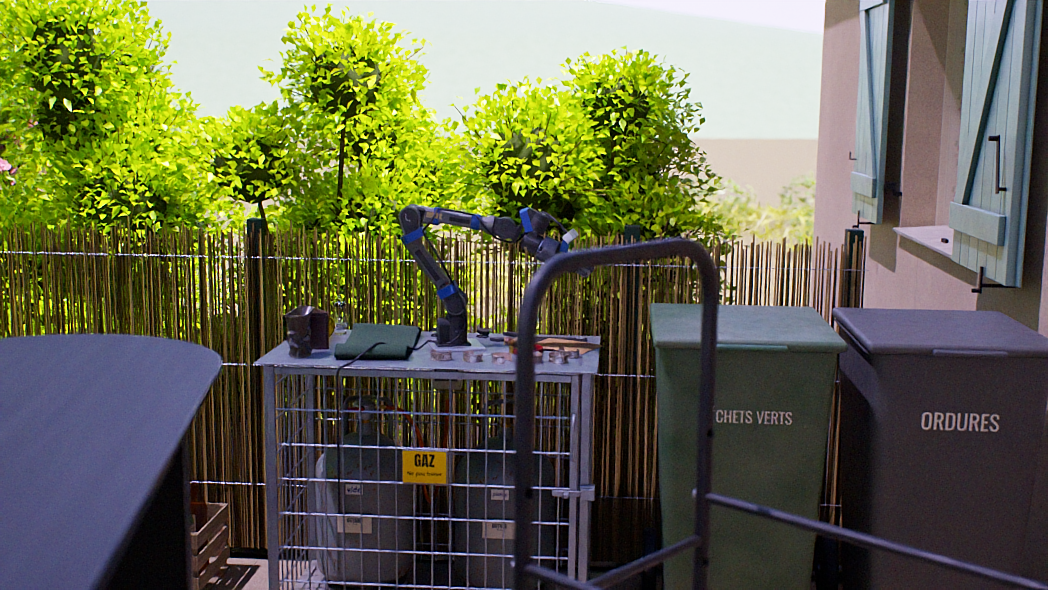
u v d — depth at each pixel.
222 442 3.951
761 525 3.193
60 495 1.366
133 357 2.096
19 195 4.323
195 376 1.958
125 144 4.176
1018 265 3.542
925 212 5.331
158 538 2.038
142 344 2.208
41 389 1.860
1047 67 3.541
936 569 3.178
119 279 3.898
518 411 1.797
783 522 2.070
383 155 4.335
